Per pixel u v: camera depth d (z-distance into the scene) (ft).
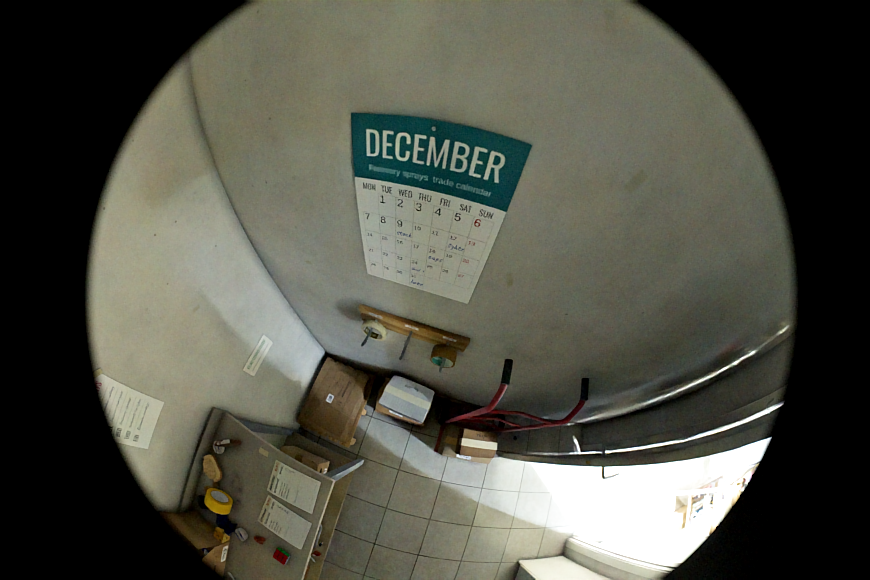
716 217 0.602
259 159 1.155
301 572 0.933
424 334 2.520
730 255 0.672
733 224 0.543
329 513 2.783
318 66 0.635
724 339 1.172
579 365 2.344
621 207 0.894
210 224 1.443
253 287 2.381
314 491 1.714
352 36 0.512
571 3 0.240
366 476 3.950
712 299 0.976
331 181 1.258
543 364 2.530
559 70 0.516
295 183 1.311
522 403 4.228
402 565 2.622
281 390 3.443
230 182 1.372
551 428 5.206
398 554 2.812
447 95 0.741
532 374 2.853
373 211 1.388
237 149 1.075
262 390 2.865
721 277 0.814
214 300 1.743
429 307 2.156
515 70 0.578
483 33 0.469
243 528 1.047
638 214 0.875
